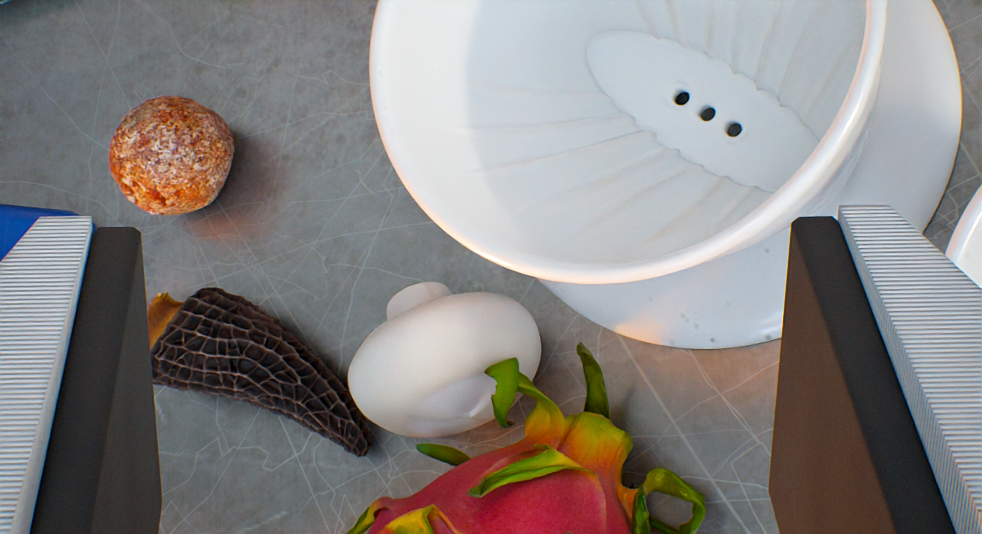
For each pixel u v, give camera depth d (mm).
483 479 520
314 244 617
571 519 520
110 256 97
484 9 559
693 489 557
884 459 84
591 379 567
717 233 493
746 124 574
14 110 657
